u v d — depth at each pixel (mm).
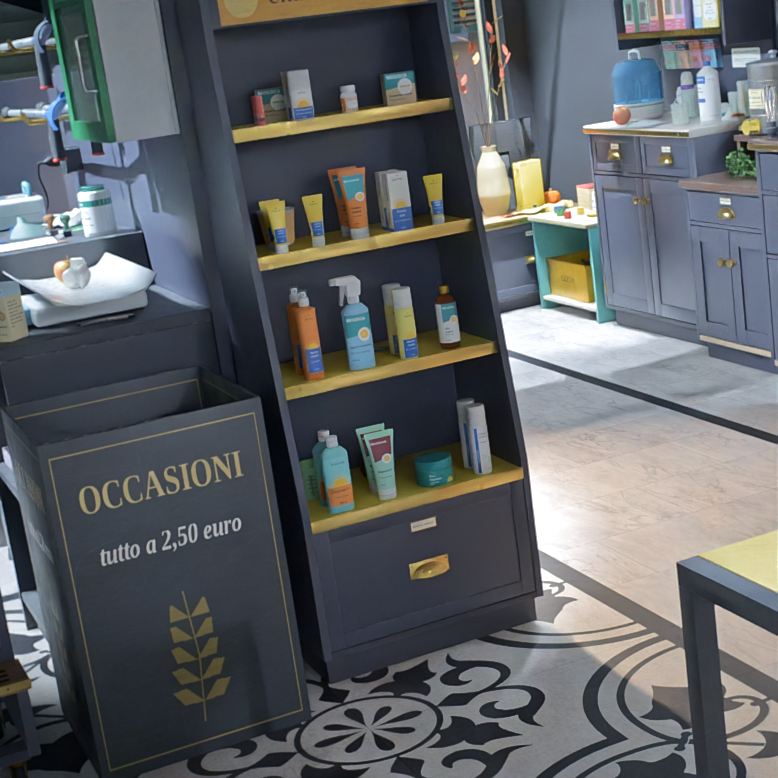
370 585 3646
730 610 1410
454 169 3753
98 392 3606
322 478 3638
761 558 1463
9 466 4055
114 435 3187
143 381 3650
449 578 3738
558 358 6650
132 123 3593
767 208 5593
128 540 3237
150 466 3232
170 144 3757
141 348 3689
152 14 3572
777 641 3604
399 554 3667
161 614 3297
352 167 3676
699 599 1472
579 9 7655
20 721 3288
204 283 3749
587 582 4104
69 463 3155
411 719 3437
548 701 3443
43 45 4113
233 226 3529
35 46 3940
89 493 3184
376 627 3667
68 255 4130
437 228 3675
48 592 3447
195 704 3366
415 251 3922
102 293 3744
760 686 3389
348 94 3591
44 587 3492
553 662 3640
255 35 3647
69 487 3163
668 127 6402
